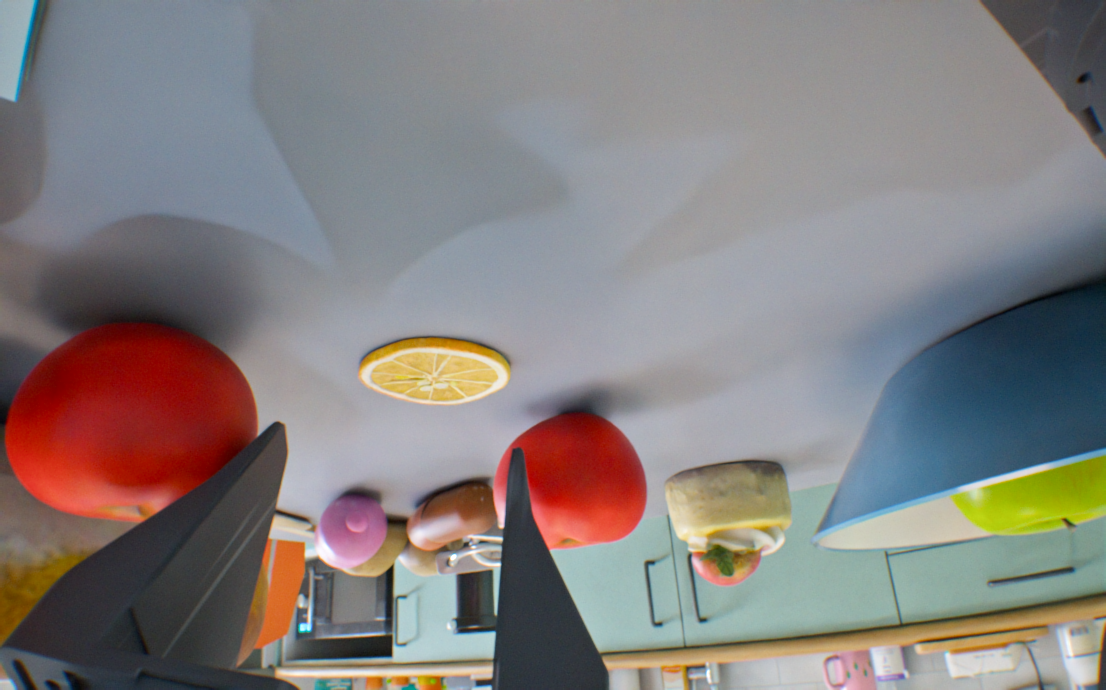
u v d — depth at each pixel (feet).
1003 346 0.675
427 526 1.293
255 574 0.561
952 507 1.103
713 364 0.805
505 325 0.666
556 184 0.467
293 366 0.720
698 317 0.681
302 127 0.397
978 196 0.512
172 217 0.464
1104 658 0.271
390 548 1.496
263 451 0.553
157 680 0.351
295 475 1.143
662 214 0.509
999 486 0.692
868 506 0.697
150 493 0.514
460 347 0.685
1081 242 0.589
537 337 0.697
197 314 0.597
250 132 0.396
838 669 4.259
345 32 0.337
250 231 0.489
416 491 1.318
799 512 4.163
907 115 0.423
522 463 0.571
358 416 0.884
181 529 0.455
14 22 0.280
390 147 0.420
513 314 0.645
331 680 6.502
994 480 0.565
